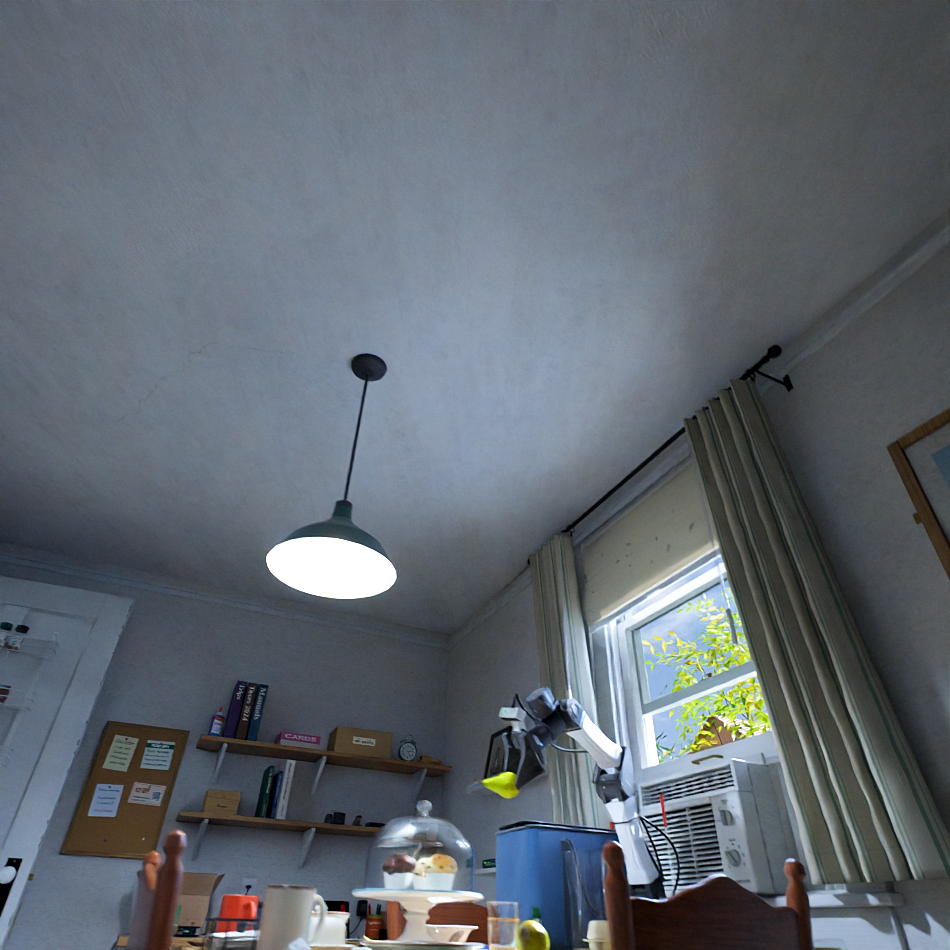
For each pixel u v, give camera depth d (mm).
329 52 1381
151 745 2996
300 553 1760
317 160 1575
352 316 1972
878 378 1689
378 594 3590
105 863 2706
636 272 1819
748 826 1579
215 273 1854
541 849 1708
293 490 2760
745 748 1788
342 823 2977
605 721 2317
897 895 1289
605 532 2569
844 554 1637
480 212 1679
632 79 1411
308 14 1325
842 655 1411
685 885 1704
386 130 1513
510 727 2965
